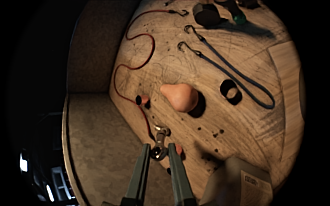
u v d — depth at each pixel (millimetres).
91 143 259
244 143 126
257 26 59
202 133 202
